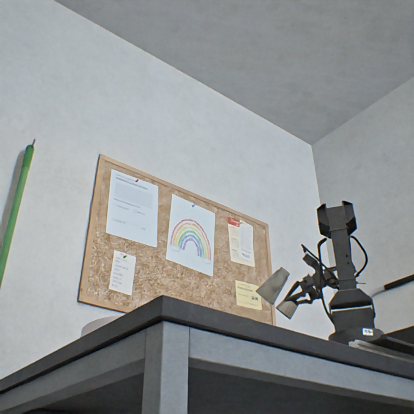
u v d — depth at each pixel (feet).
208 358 1.953
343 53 7.712
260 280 6.959
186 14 7.121
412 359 2.913
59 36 6.678
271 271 7.168
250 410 3.680
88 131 6.249
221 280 6.487
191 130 7.552
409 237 7.159
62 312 4.962
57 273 5.119
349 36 7.426
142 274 5.740
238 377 2.739
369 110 8.689
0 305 4.605
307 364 2.298
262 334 2.153
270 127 9.026
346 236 3.976
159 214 6.323
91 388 2.426
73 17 7.026
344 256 3.880
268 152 8.614
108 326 2.195
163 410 1.727
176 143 7.201
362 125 8.709
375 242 7.633
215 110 8.182
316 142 9.579
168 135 7.169
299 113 8.893
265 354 2.157
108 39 7.290
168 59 7.847
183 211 6.613
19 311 4.693
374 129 8.441
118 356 2.094
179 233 6.390
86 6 7.008
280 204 8.146
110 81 6.913
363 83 8.254
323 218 4.219
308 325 7.235
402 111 8.059
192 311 1.965
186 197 6.771
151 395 1.790
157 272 5.890
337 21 7.195
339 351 2.437
